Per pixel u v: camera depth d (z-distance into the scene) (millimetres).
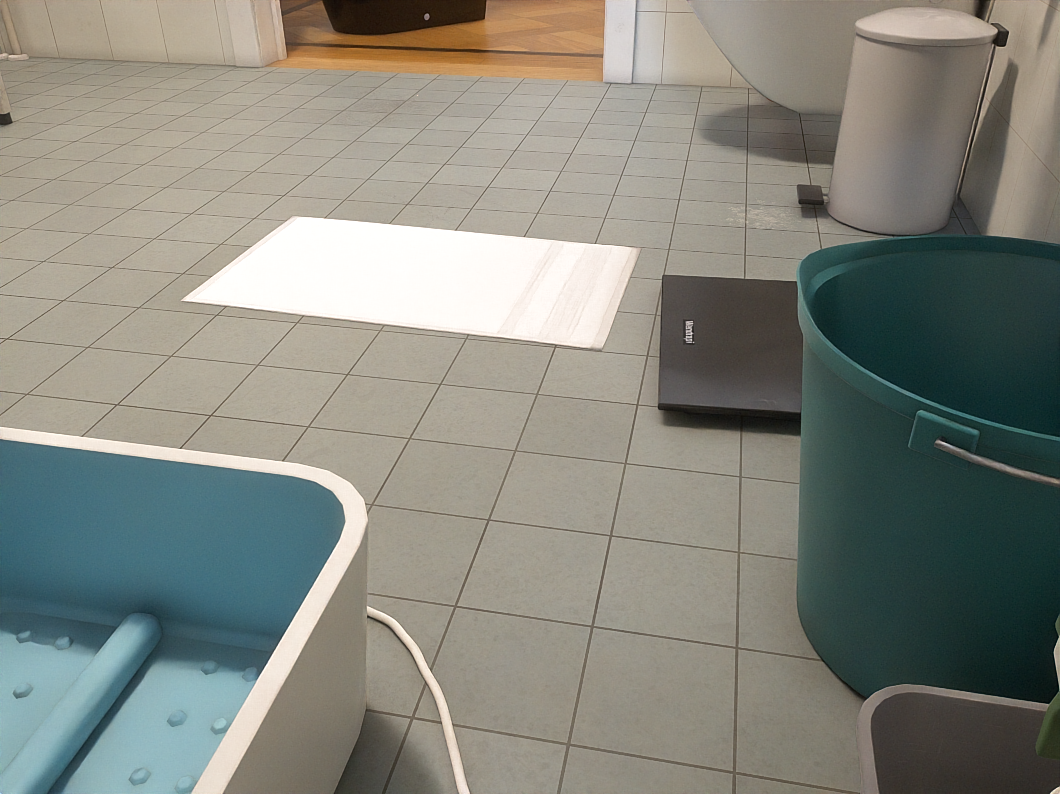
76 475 568
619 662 619
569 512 756
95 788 507
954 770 465
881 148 1219
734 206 1373
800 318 540
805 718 580
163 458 548
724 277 1154
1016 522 456
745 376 900
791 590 677
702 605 665
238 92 1988
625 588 680
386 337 1019
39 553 605
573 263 1188
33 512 589
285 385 931
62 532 592
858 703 589
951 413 439
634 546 720
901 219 1254
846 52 1420
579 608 662
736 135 1694
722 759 554
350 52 2347
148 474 555
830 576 572
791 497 772
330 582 456
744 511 756
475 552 714
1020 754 453
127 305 1091
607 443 841
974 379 667
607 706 588
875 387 468
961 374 668
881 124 1207
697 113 1827
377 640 637
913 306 648
